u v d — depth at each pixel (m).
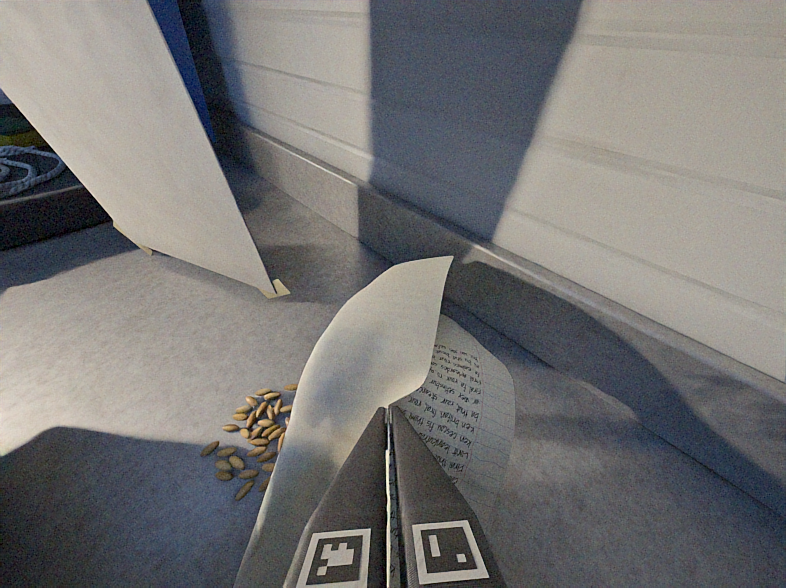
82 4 0.135
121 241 0.346
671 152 0.134
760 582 0.150
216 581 0.142
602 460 0.189
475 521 0.058
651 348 0.173
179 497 0.166
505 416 0.174
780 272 0.129
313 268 0.322
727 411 0.161
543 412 0.211
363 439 0.099
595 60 0.137
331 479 0.133
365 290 0.188
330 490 0.070
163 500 0.165
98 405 0.203
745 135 0.117
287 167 0.403
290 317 0.269
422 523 0.057
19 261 0.312
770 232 0.126
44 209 0.323
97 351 0.235
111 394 0.209
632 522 0.166
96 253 0.327
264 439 0.187
